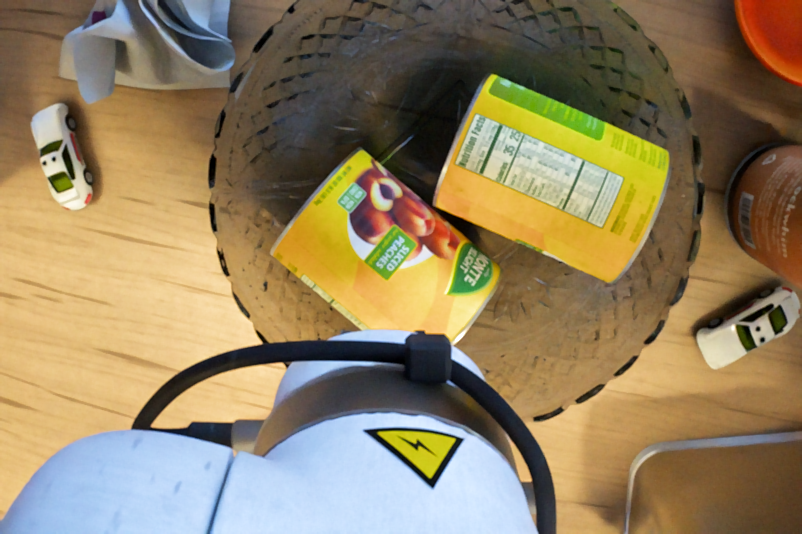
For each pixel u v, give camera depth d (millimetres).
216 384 447
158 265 428
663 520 355
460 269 334
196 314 434
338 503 121
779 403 408
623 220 301
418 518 123
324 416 158
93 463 113
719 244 386
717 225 383
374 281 328
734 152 370
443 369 169
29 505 104
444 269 331
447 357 169
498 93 312
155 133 405
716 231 384
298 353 171
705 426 418
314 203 321
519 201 311
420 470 136
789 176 305
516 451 436
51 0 388
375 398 161
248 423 206
